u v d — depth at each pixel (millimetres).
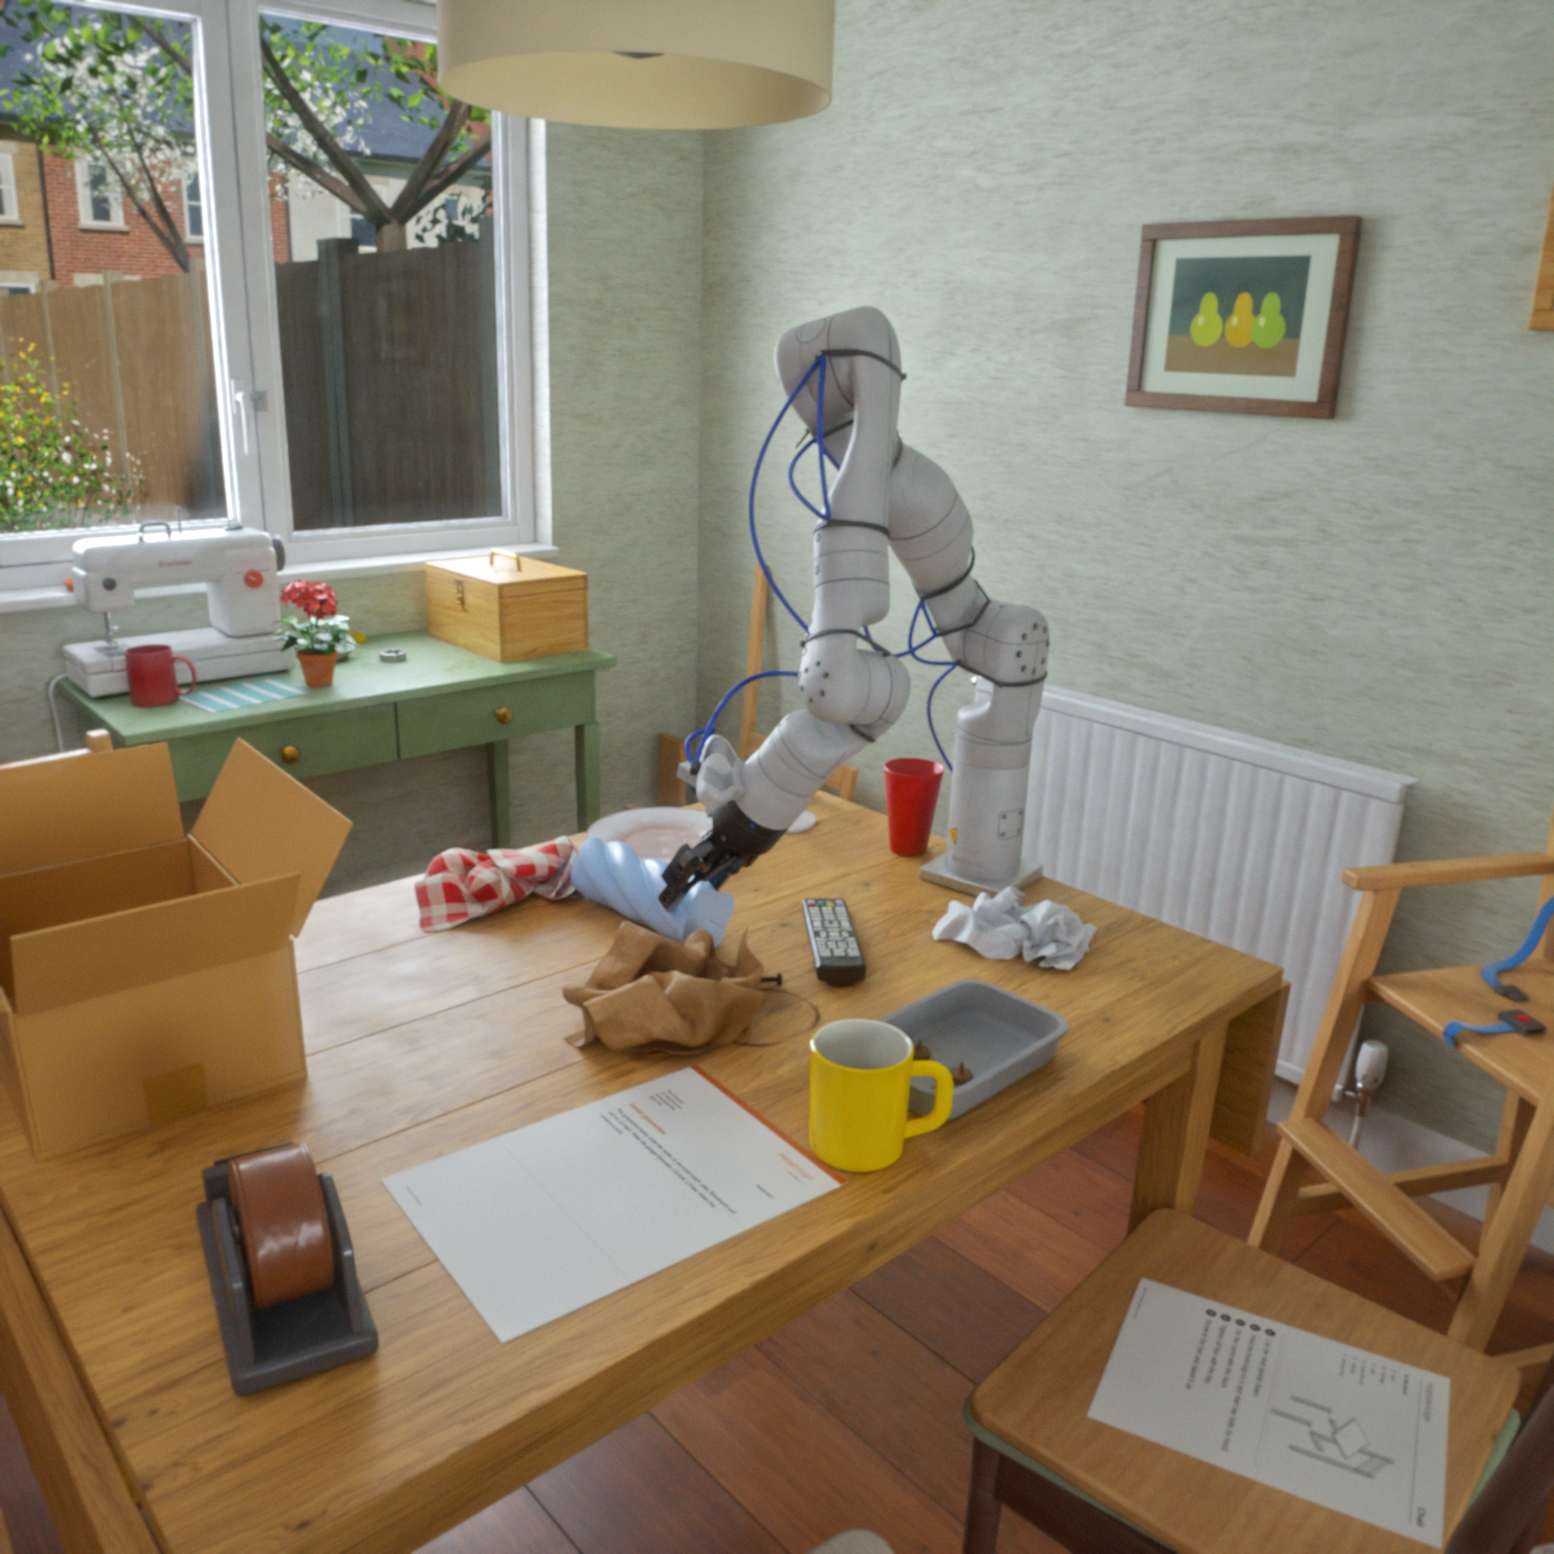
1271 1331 1218
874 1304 1896
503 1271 871
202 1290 840
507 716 2544
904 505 1283
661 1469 1595
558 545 3108
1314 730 2198
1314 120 1995
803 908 1448
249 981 1040
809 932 1373
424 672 2518
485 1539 1486
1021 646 1430
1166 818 2364
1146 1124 1437
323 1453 718
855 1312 1880
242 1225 752
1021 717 1467
